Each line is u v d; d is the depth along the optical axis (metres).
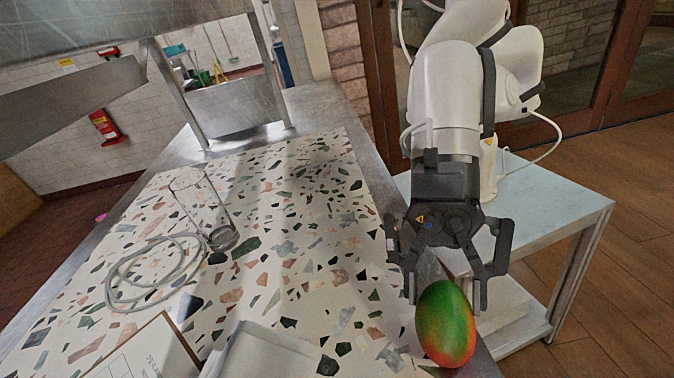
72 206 3.004
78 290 0.552
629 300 1.157
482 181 0.764
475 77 0.308
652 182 1.627
